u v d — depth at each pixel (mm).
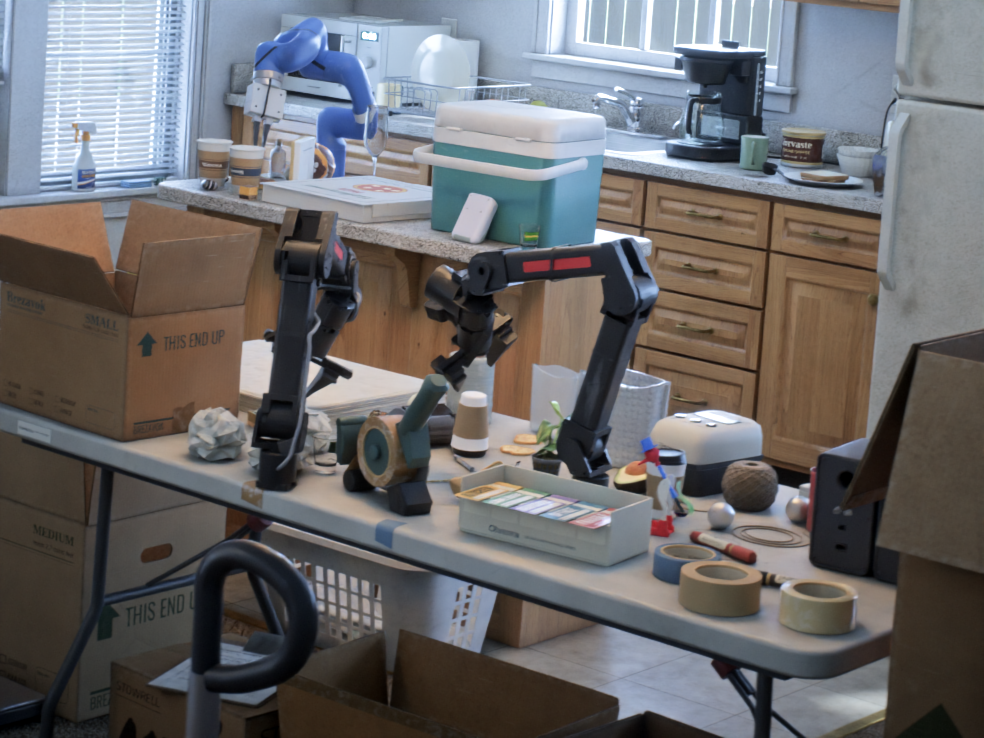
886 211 6582
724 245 7196
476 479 3892
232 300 4415
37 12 7785
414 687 4598
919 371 3315
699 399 7282
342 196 5882
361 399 4577
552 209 5581
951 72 6498
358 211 5792
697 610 3526
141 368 4281
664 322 7349
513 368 5644
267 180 6222
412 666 4603
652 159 7398
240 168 6090
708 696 5425
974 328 6493
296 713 4354
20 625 5086
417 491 3946
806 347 7035
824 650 3397
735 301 7182
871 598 3651
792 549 3888
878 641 3484
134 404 4280
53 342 4384
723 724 5253
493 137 5632
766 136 7337
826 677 3400
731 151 7459
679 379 7330
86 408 4331
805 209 7013
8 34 7739
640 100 7972
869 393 6909
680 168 7255
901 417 3412
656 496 4000
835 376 6978
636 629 3566
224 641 4782
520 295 5618
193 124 8359
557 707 4403
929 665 3344
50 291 4372
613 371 3973
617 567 3726
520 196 5601
